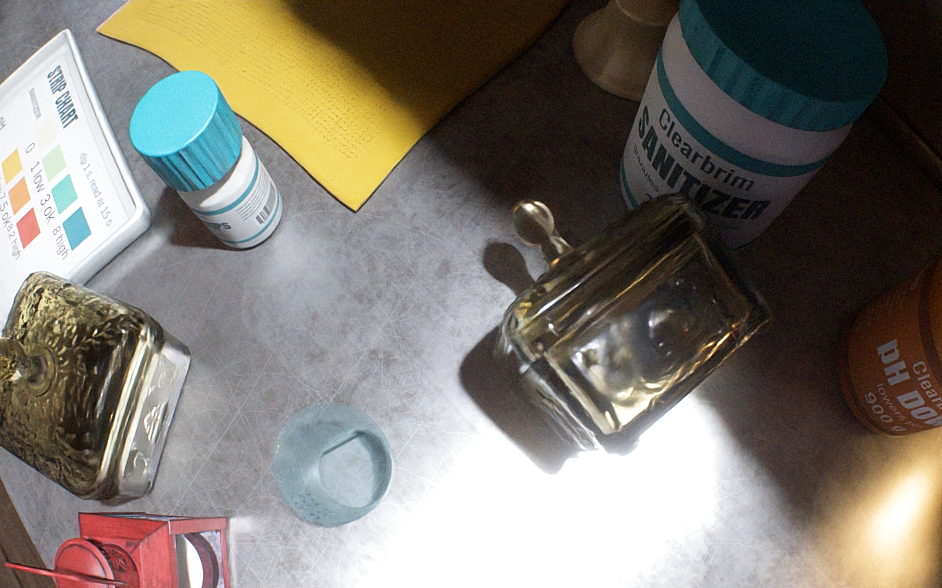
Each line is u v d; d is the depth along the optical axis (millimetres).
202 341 311
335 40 371
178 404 300
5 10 411
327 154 342
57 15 400
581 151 349
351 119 351
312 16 379
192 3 388
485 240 331
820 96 187
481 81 359
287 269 325
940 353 215
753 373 309
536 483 292
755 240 334
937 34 276
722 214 274
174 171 238
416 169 344
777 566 276
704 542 282
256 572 274
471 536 283
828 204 343
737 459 295
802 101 189
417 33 373
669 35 236
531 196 340
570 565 279
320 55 367
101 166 342
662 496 290
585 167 346
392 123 349
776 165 227
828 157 231
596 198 340
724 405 304
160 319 315
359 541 281
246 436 296
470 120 355
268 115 351
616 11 327
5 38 397
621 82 355
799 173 234
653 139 271
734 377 309
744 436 299
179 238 331
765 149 220
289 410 301
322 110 353
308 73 363
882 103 353
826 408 303
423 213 336
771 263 329
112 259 324
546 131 353
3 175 342
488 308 319
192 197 268
